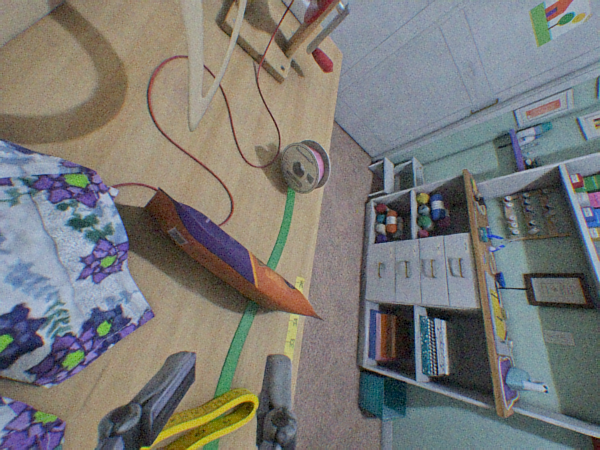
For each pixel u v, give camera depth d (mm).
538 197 1595
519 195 1678
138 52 237
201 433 201
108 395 175
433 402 1611
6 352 129
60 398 159
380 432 1752
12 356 131
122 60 226
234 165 289
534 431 1253
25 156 150
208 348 229
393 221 1981
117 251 172
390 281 1704
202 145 265
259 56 340
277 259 306
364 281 1933
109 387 176
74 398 164
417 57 1539
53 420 151
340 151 2121
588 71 1407
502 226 1702
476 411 1442
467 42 1414
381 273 1782
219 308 243
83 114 197
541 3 1208
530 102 1621
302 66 429
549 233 1486
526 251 1553
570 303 1317
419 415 1640
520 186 1633
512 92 1639
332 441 1428
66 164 162
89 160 194
